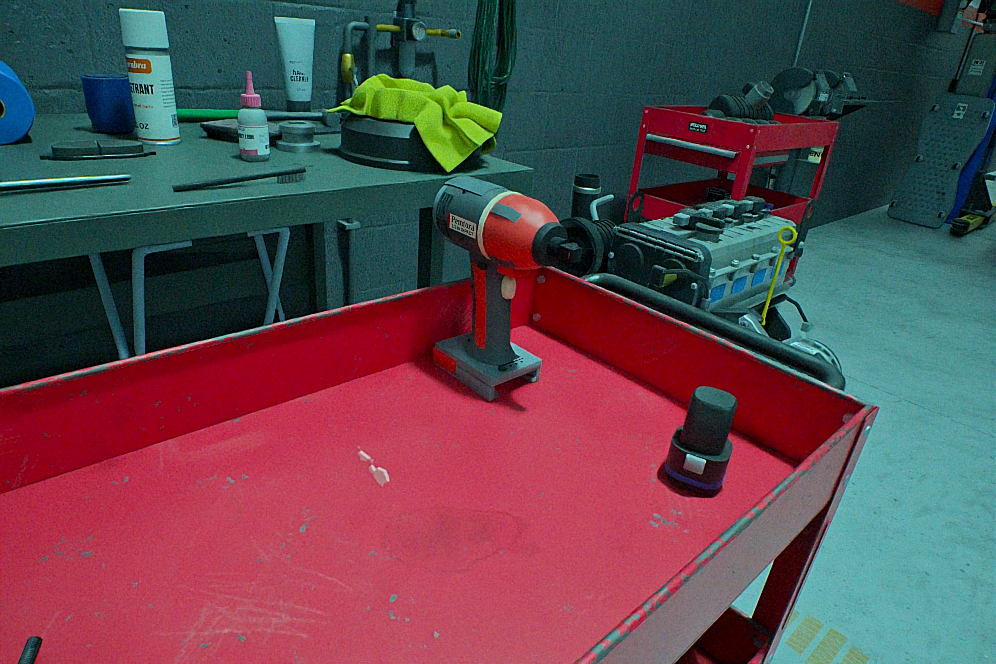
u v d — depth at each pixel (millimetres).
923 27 4517
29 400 441
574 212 1437
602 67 2344
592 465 547
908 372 2452
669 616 330
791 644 1253
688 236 1236
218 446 525
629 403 647
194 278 1495
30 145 952
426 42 1800
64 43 1239
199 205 743
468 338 691
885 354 2590
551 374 688
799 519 472
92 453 486
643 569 442
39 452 459
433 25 1794
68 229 659
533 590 417
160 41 969
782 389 571
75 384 458
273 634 370
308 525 453
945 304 3234
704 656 709
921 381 2389
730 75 2971
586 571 436
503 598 409
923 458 1906
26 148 931
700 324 687
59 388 452
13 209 663
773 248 1361
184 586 394
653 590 425
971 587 1431
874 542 1546
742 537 372
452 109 1038
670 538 473
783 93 2884
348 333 614
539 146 2277
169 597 386
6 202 683
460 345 674
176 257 1553
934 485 1784
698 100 2866
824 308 3019
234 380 548
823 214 4535
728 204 1352
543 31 2082
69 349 1463
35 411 446
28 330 1295
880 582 1425
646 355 679
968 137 4647
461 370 649
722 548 351
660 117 2261
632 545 463
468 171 1039
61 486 465
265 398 577
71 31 1239
